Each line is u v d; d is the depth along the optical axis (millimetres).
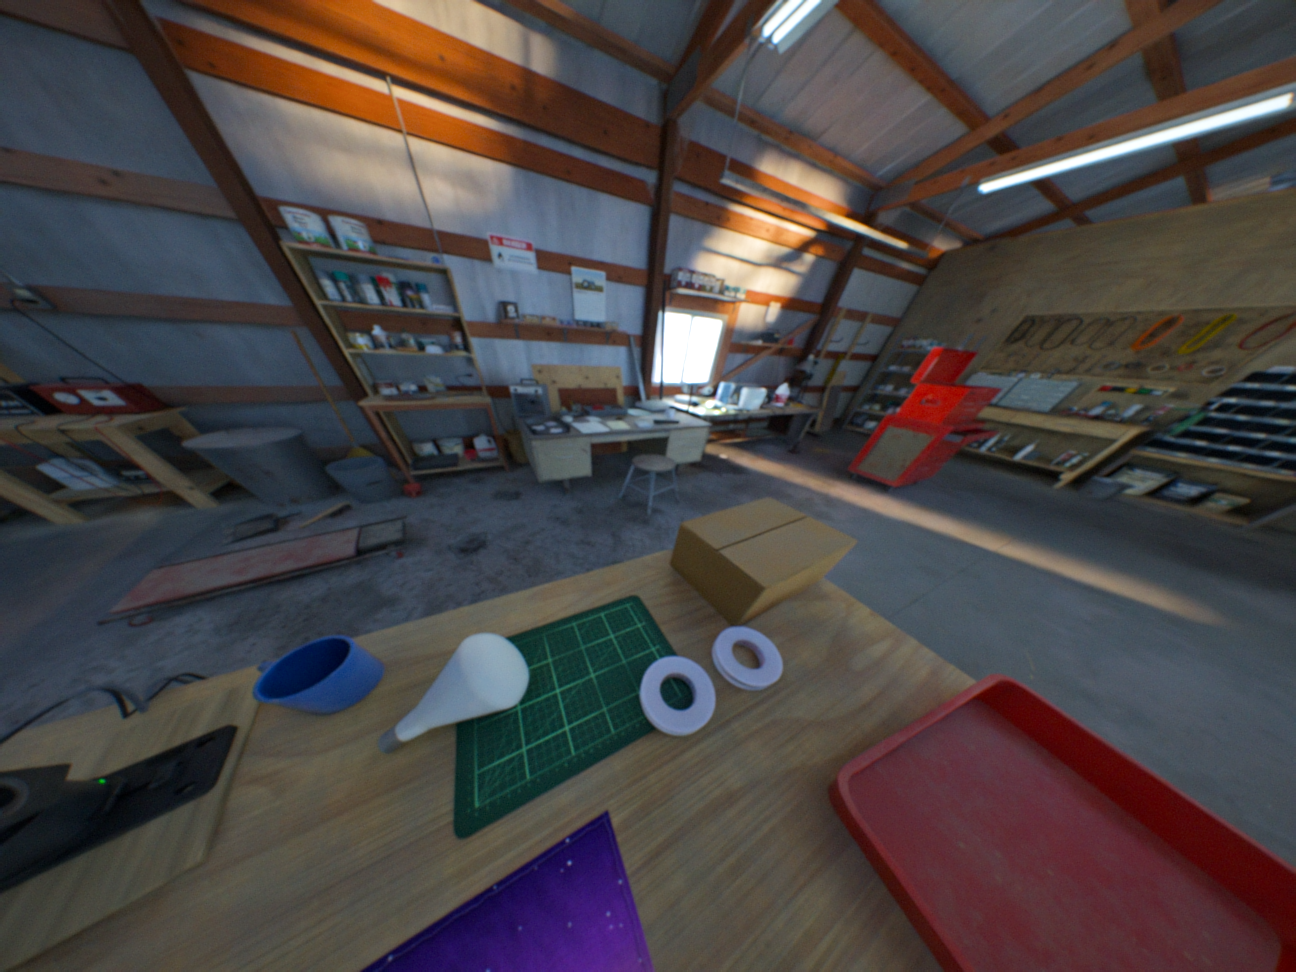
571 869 255
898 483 2546
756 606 438
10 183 1235
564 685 389
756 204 2413
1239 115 1507
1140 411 2817
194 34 1186
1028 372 3319
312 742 323
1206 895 260
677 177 2094
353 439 2183
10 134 1181
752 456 3436
